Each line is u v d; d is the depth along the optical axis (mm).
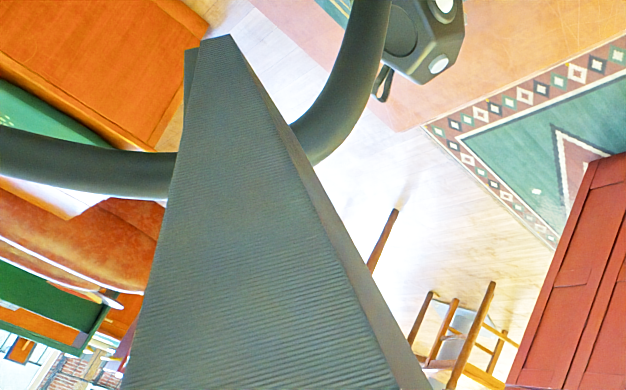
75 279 3644
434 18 255
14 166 110
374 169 2398
